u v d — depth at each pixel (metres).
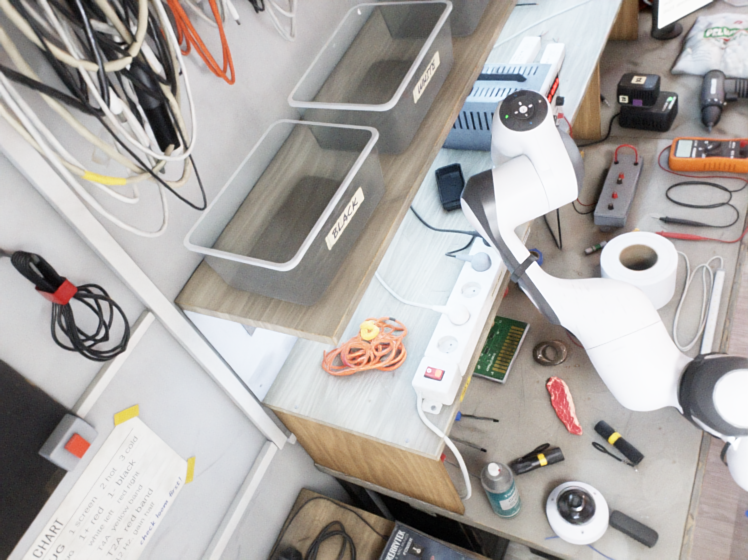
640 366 0.919
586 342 0.967
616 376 0.939
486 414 1.480
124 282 0.967
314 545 1.410
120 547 1.055
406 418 1.189
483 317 1.252
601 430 1.360
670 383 0.913
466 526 1.694
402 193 1.056
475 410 1.493
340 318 0.935
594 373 1.466
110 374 0.961
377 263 0.998
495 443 1.433
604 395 1.429
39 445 0.881
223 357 1.180
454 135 1.549
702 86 1.868
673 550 1.215
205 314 1.044
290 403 1.283
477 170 1.528
